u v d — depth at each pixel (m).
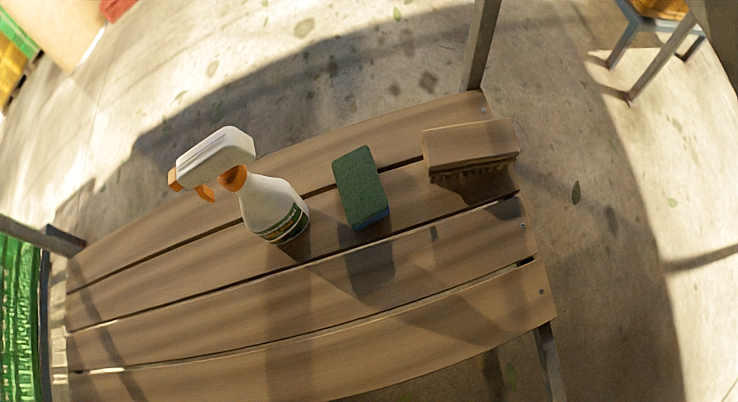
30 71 1.183
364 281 0.424
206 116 0.762
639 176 0.672
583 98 0.739
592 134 0.707
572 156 0.690
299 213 0.404
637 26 0.591
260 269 0.431
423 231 0.441
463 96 0.502
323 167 0.473
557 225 0.644
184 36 0.886
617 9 0.864
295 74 0.780
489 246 0.432
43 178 0.776
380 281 0.424
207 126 0.751
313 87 0.763
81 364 0.369
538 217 0.651
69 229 0.684
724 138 0.709
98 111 0.837
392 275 0.425
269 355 0.396
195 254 0.440
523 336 0.583
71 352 0.374
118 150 0.761
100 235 0.672
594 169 0.680
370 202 0.421
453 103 0.498
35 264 0.415
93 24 0.951
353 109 0.737
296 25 0.838
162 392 0.371
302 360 0.395
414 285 0.421
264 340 0.402
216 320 0.410
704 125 0.723
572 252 0.626
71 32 0.818
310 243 0.441
